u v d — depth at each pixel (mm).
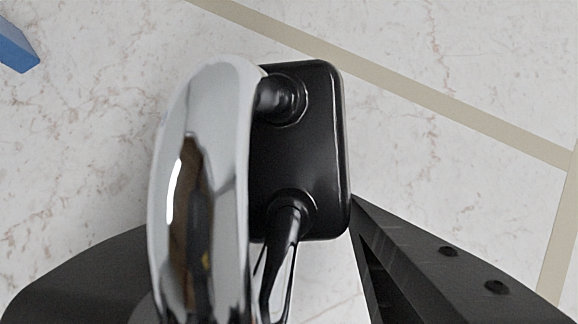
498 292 60
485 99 242
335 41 251
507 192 227
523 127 238
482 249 218
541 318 53
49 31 249
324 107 91
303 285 211
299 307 208
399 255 77
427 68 247
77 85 240
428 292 64
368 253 103
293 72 90
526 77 247
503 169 230
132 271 59
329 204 95
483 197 226
